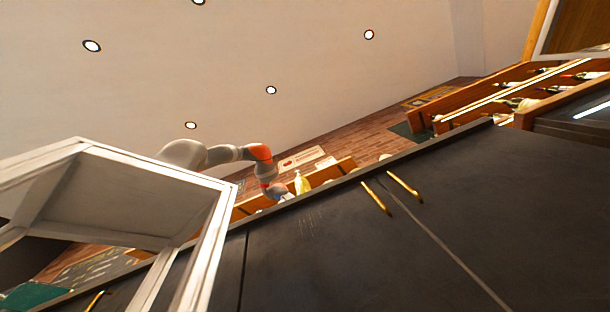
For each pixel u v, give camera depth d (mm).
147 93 2148
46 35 1736
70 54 1839
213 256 376
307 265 530
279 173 2365
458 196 537
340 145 2404
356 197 681
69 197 510
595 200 409
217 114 2436
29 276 2436
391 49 2461
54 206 515
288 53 2233
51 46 1781
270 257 599
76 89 1993
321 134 2928
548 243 378
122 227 600
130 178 518
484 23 2152
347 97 2690
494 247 405
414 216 553
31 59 1800
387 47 2437
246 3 1912
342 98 2682
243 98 2398
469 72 2686
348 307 412
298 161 2451
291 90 2471
